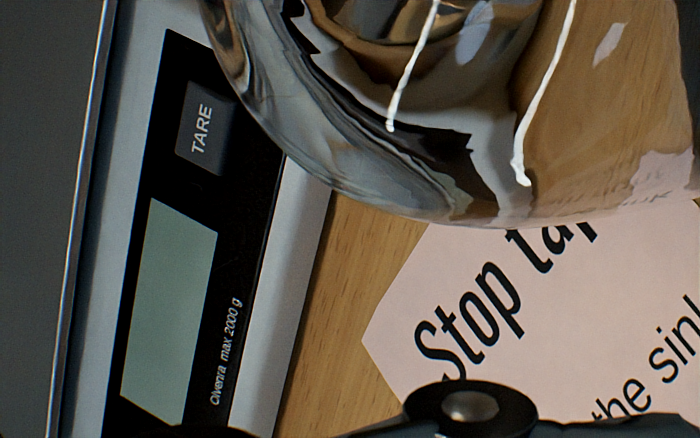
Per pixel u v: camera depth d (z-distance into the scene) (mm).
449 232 259
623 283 227
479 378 256
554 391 242
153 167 290
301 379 302
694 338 217
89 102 286
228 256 287
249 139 276
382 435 113
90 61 283
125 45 288
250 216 281
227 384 298
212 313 294
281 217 278
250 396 297
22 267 322
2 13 316
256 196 279
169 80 281
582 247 234
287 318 291
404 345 272
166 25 278
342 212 284
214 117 275
